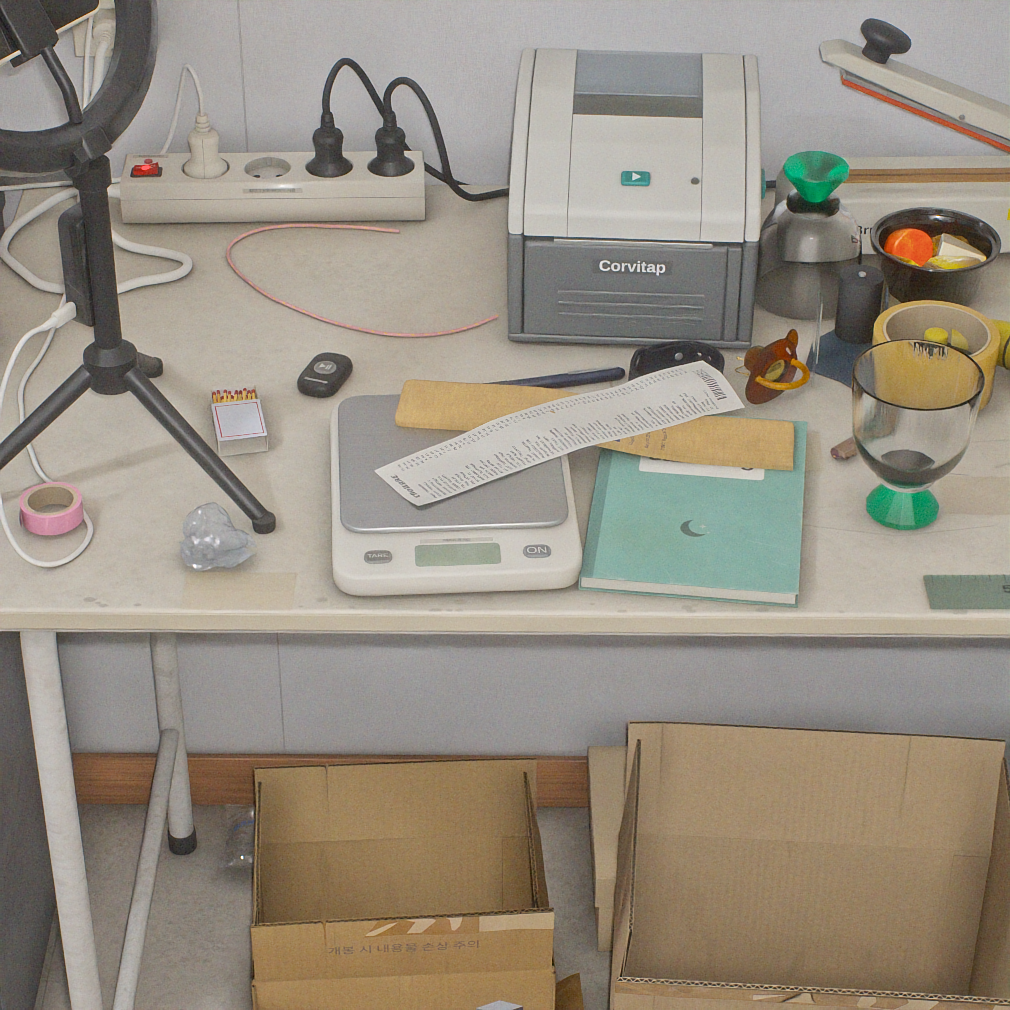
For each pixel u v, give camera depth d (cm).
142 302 199.3
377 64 211.3
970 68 211.3
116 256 205.3
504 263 204.6
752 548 170.9
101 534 173.9
